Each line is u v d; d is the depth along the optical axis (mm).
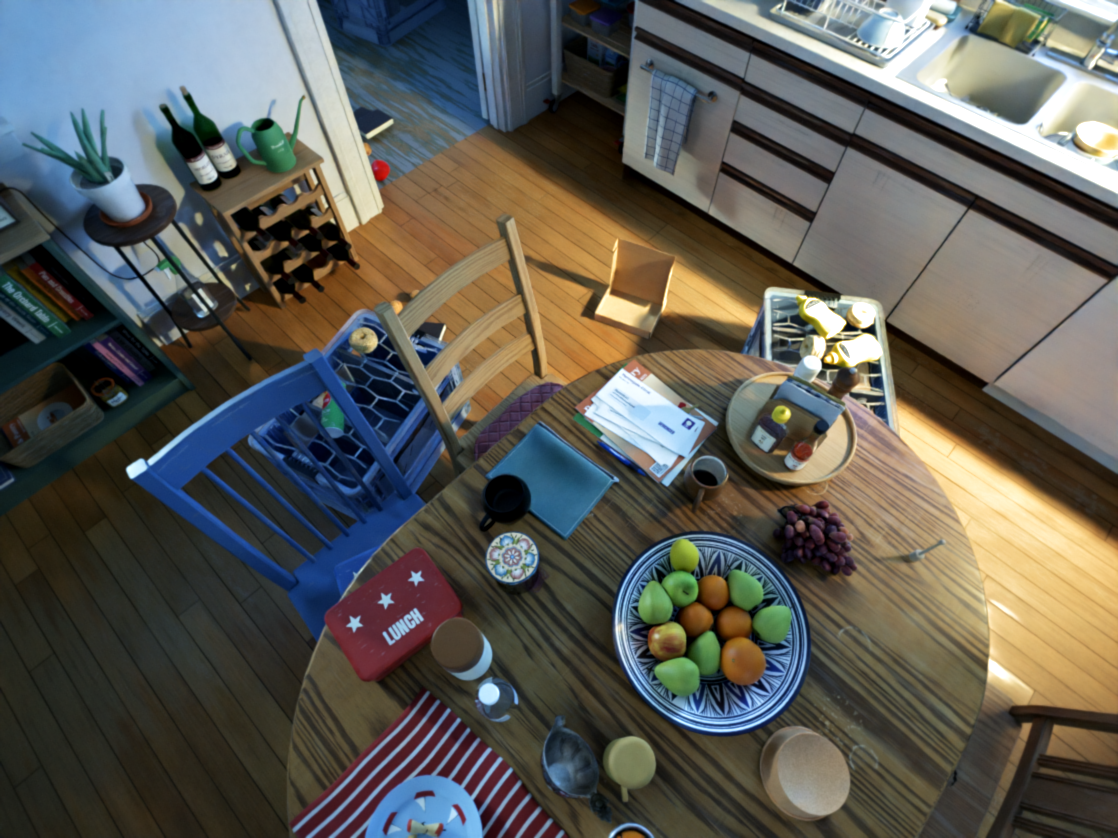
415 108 3207
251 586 1935
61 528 2024
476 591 1192
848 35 1911
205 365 2363
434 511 1275
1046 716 1266
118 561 1970
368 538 1543
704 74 2221
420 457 2053
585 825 1000
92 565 1962
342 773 1033
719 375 1456
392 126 3127
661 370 1461
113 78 1753
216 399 2285
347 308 2514
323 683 1104
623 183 2923
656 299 2519
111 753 1694
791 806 979
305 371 1164
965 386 2353
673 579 1117
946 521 1275
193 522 1159
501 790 1020
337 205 2604
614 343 2438
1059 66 1848
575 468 1307
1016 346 2055
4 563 1961
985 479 2153
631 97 2535
